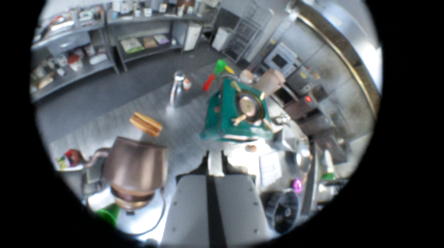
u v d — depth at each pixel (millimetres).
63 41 384
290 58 1496
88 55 946
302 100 1529
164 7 1221
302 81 1444
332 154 917
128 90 1175
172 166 293
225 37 2398
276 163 397
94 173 122
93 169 126
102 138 243
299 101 1583
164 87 534
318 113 1320
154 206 159
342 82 1144
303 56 1758
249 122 281
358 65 702
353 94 927
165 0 1163
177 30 2040
